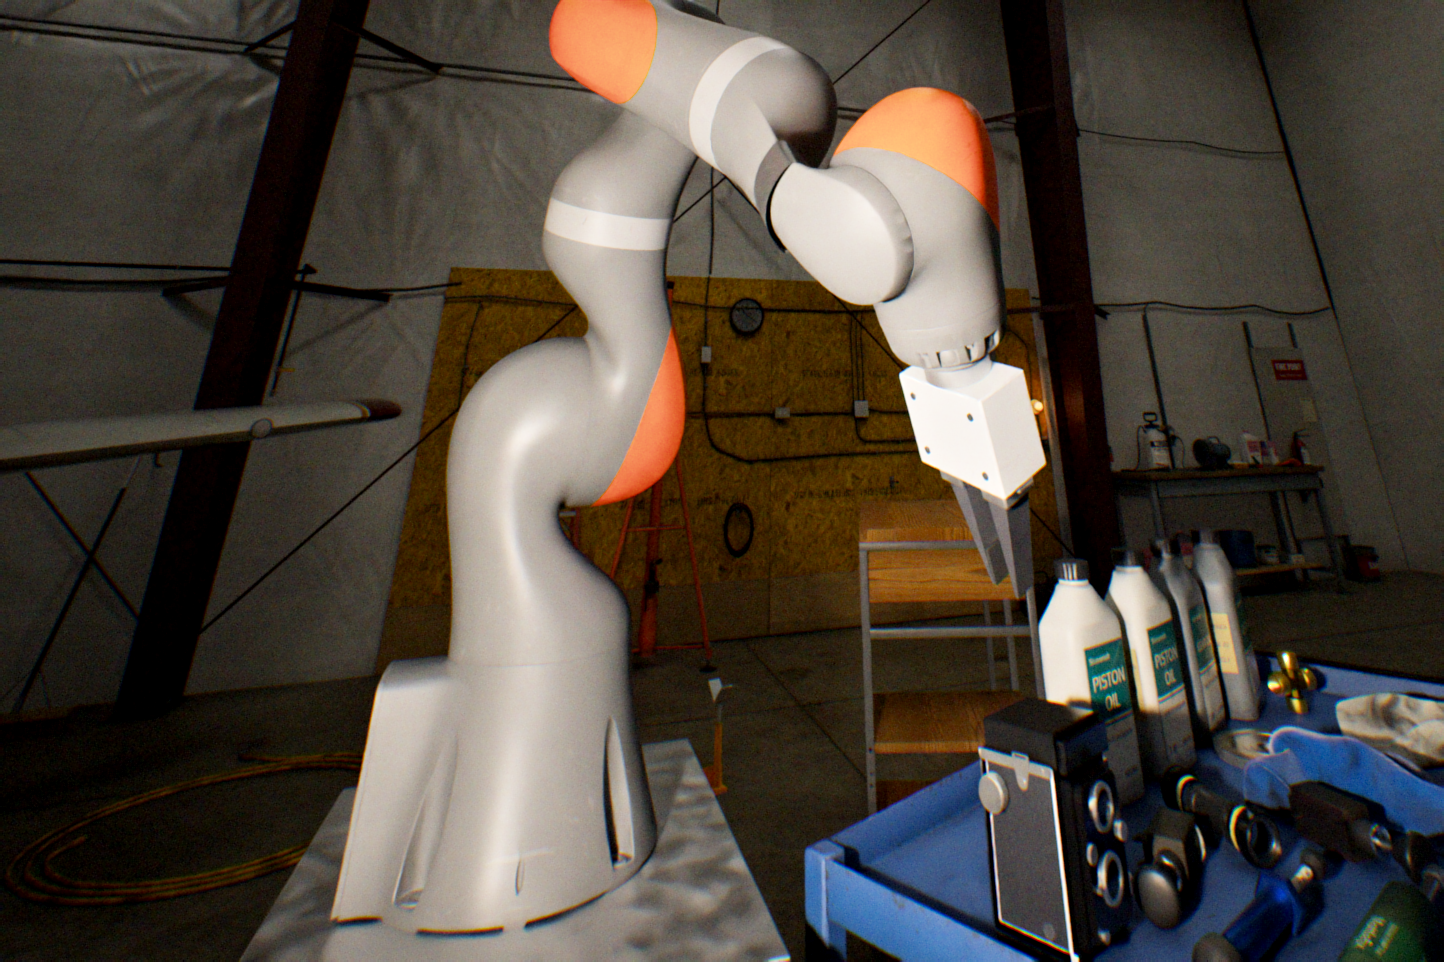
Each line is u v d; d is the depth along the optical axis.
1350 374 7.677
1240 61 9.086
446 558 4.816
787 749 3.276
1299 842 0.729
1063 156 6.726
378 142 5.748
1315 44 8.502
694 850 0.674
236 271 4.589
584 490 0.762
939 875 0.690
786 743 3.341
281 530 4.648
